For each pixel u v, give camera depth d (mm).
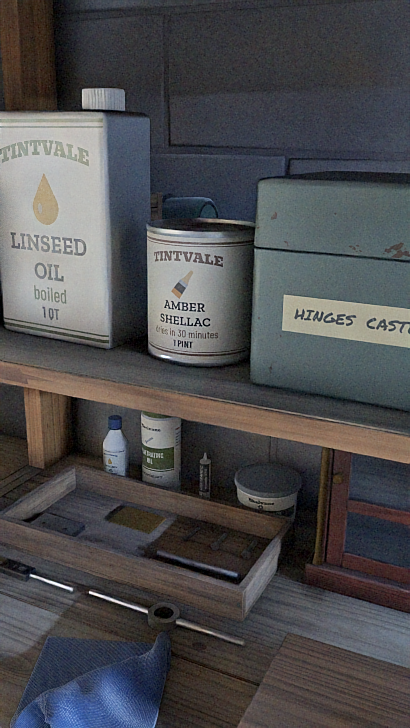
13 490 1197
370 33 933
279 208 443
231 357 530
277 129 1023
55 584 933
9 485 1214
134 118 537
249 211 1076
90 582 952
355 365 448
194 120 1075
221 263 504
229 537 1054
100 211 528
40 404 1239
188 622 860
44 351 557
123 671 769
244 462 1201
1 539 1031
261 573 919
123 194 540
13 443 1381
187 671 794
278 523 1037
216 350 523
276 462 1175
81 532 1061
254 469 1124
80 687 735
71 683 741
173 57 1063
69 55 1138
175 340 525
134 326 583
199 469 1144
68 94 1158
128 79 1104
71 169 531
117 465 1206
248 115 1036
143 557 932
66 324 574
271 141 1032
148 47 1075
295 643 746
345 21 943
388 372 439
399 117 946
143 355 551
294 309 456
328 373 458
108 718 696
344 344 447
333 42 956
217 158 1075
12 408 1408
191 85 1062
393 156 964
